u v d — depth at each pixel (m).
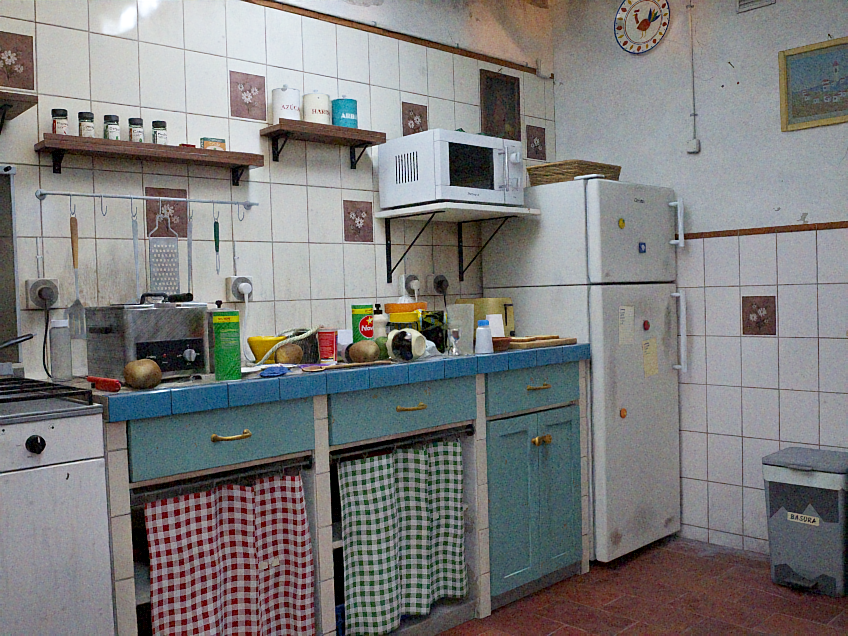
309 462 2.200
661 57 3.416
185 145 2.492
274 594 2.171
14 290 2.202
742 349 3.216
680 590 2.844
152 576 1.889
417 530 2.480
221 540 2.052
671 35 3.376
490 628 2.584
